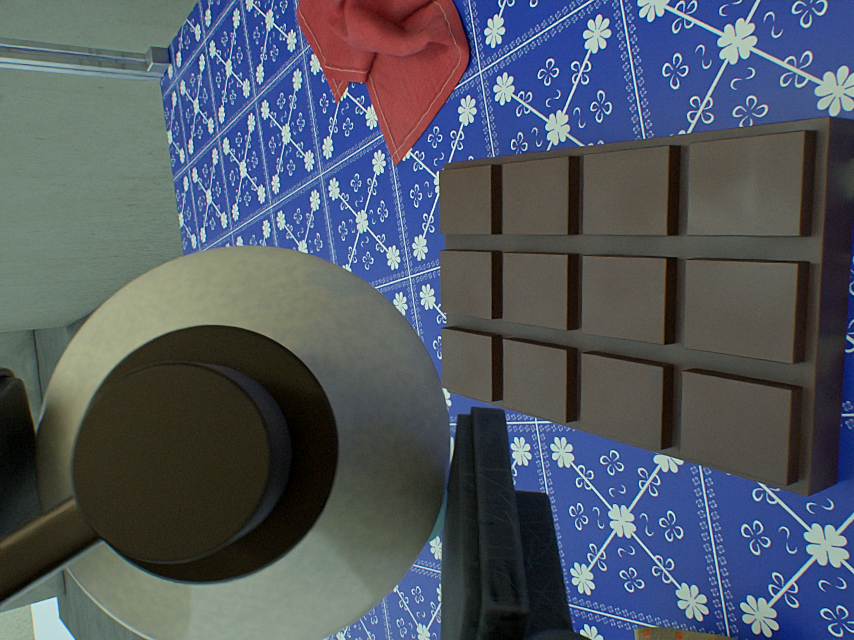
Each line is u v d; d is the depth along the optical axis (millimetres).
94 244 3052
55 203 2305
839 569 359
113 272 3884
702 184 359
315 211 764
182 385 69
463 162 519
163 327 112
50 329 7504
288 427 90
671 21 405
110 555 109
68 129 1669
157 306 116
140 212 2587
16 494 115
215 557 87
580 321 444
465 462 103
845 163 328
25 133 1657
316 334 113
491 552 87
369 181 673
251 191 892
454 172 513
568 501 505
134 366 89
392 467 114
